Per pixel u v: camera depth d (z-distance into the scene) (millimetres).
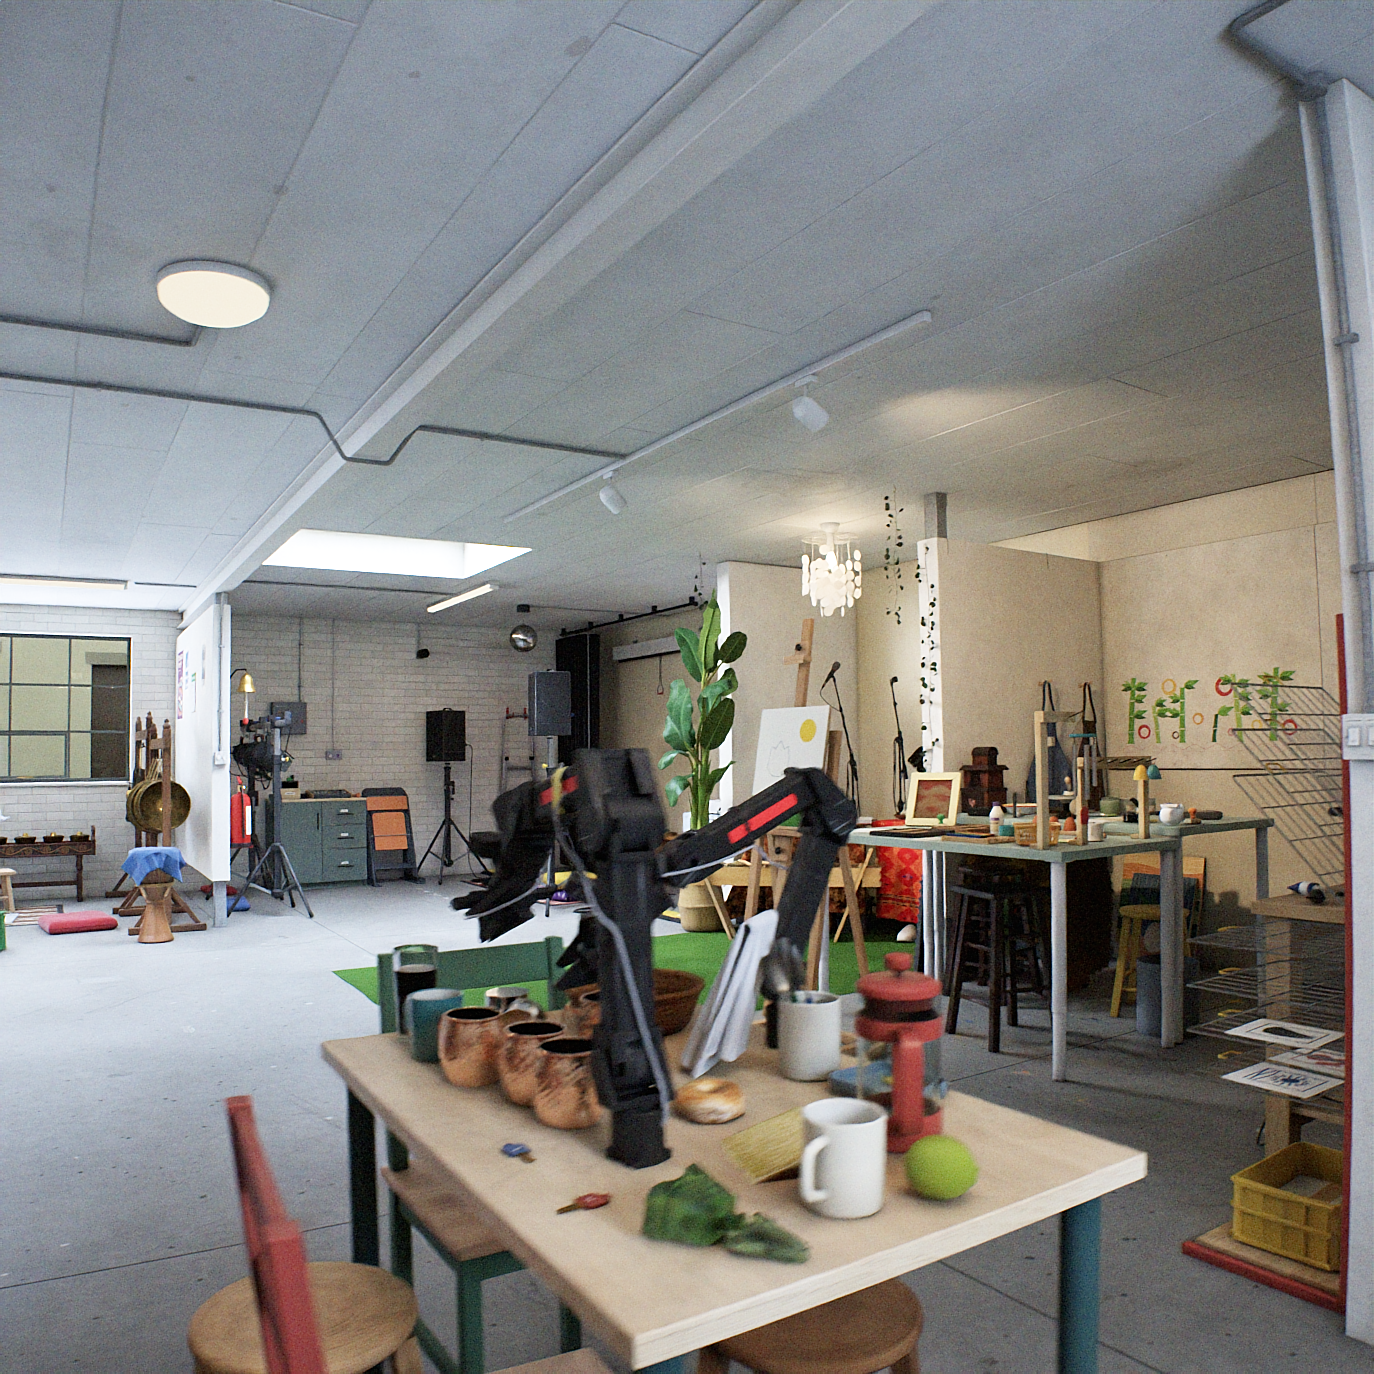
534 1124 1258
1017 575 5736
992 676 5593
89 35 1819
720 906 6797
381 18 1830
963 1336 2035
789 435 4490
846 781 7863
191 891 9323
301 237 2657
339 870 9614
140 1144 3112
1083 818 3774
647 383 3836
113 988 5299
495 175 2395
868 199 2521
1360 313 1951
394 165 2334
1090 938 5004
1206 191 2432
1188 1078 3629
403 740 10486
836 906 6837
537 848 1436
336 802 9629
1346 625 1988
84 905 8360
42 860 8752
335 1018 4742
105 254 2685
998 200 2513
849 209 2571
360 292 3004
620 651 10843
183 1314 2123
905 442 4595
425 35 1884
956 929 5048
